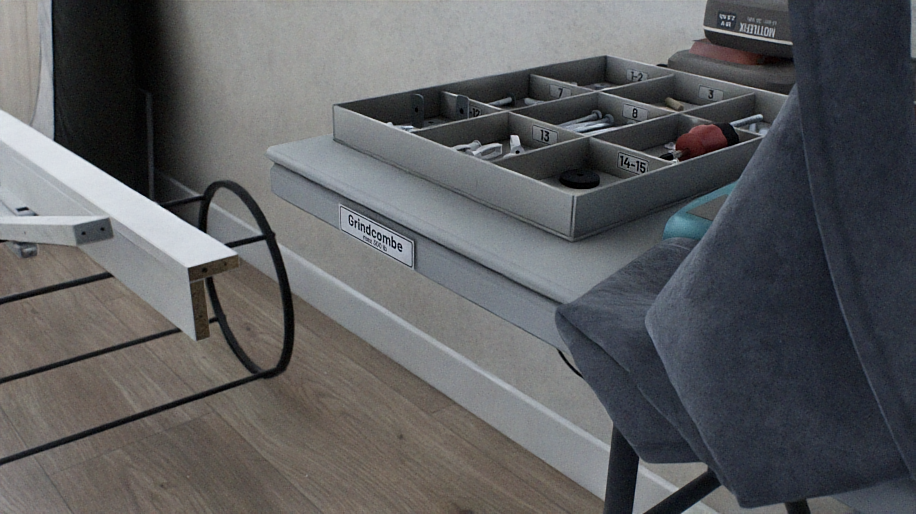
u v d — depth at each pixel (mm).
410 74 1596
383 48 1637
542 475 1528
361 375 1806
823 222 358
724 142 691
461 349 1689
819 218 359
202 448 1577
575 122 796
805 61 358
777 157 372
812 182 359
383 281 1838
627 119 805
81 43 2107
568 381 1481
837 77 355
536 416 1546
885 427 361
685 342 393
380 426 1648
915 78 803
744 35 899
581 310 446
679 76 887
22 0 2290
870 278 356
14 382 1756
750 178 381
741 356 379
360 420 1664
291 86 1922
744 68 894
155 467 1526
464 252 569
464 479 1514
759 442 372
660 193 619
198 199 1776
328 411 1689
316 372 1813
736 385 378
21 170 1688
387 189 655
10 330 1942
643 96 868
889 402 349
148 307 2051
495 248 562
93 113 2174
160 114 2507
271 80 1981
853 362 372
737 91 842
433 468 1540
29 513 1414
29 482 1483
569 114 806
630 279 500
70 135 2189
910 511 381
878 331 353
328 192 689
